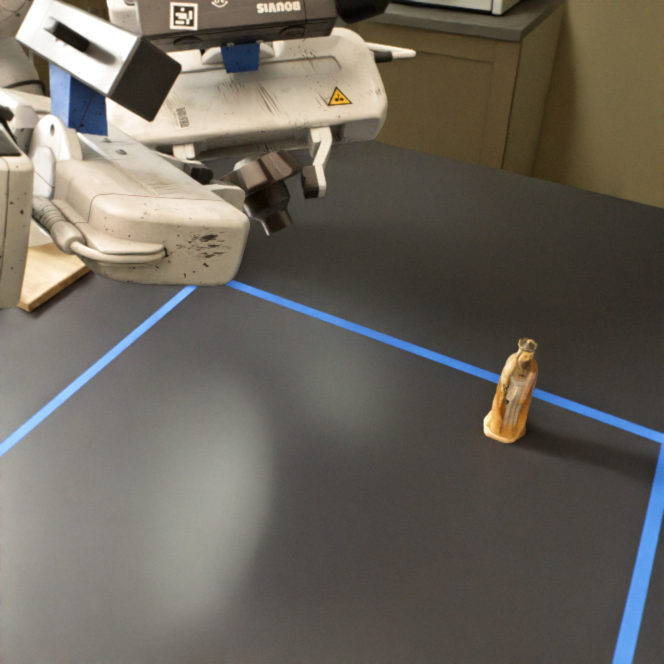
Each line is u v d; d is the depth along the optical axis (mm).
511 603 497
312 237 915
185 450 622
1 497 581
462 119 1993
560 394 670
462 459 607
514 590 505
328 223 944
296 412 658
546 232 916
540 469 596
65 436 637
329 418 651
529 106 2101
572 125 2340
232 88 441
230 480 593
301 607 498
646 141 2238
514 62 1803
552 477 589
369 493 580
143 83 274
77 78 287
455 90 1949
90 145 347
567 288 813
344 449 620
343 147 1147
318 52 455
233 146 461
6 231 241
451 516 560
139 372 707
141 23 377
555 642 472
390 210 971
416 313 779
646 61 2089
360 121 450
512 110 1908
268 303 799
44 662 465
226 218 297
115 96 268
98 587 512
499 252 878
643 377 687
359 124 453
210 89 439
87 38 285
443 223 939
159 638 480
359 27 1976
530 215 954
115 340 749
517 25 1766
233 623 489
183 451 621
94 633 483
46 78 2854
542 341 735
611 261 858
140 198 285
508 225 932
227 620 491
